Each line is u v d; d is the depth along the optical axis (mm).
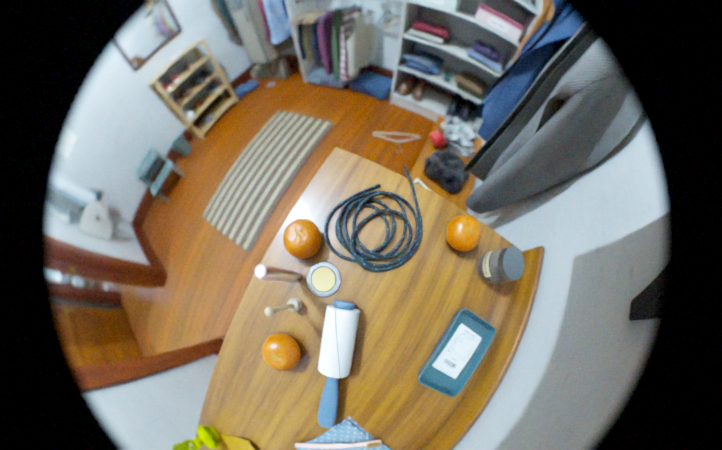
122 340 746
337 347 238
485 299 296
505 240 321
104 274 468
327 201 343
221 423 228
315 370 274
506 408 156
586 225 155
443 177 744
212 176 1365
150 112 826
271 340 246
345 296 304
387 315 296
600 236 120
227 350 278
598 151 110
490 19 395
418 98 1325
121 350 657
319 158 1358
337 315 250
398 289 305
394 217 328
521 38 411
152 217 1303
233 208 1276
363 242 324
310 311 299
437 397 255
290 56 1633
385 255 305
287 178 1318
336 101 1522
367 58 1232
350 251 309
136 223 1193
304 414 251
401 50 966
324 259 318
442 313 294
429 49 1045
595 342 76
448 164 777
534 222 317
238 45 1218
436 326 289
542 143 195
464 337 274
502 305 291
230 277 1159
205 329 1063
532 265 266
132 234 983
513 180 311
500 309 289
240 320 293
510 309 278
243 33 905
